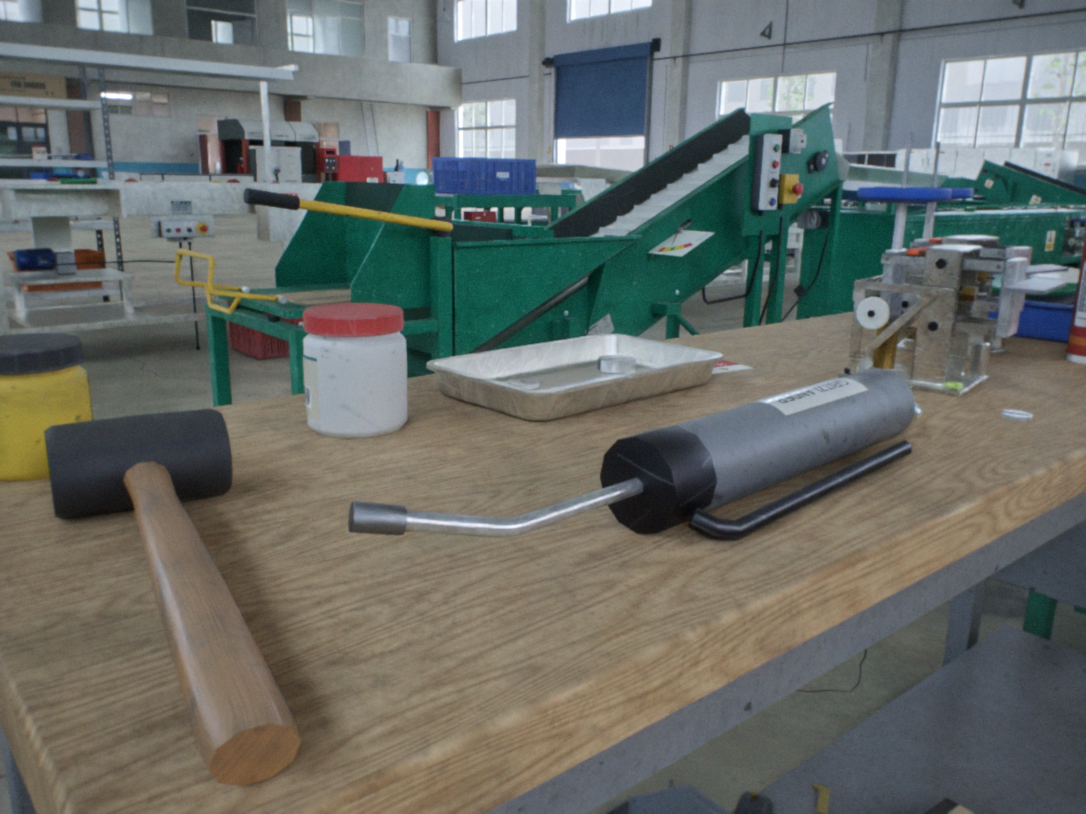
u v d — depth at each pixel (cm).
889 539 50.9
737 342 111.1
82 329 463.9
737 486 52.8
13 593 42.4
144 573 44.7
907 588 63.2
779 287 314.5
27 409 56.4
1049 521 79.0
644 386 80.5
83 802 28.5
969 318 89.7
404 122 3220.6
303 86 2799.2
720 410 78.3
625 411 77.4
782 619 44.5
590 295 264.0
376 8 3065.3
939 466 63.8
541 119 2857.0
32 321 471.2
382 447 66.0
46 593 42.4
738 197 300.8
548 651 38.0
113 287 658.7
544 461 63.4
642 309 281.5
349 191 249.9
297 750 31.2
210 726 29.2
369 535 49.9
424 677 35.9
